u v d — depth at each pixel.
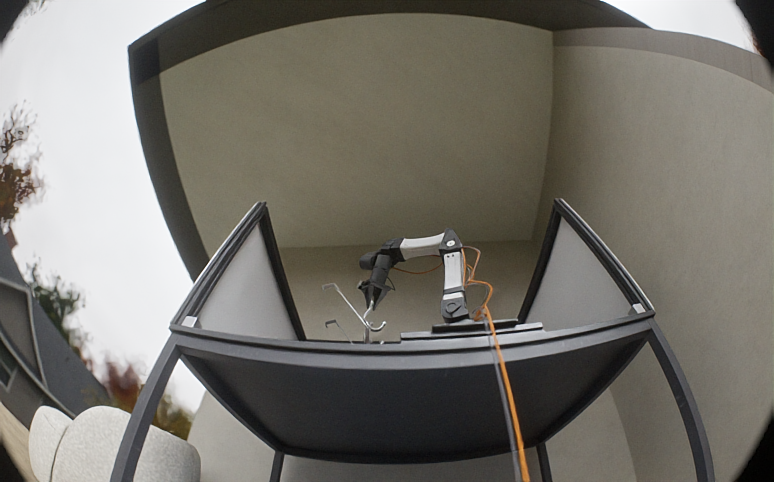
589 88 1.319
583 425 1.057
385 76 1.879
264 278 1.221
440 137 2.130
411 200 2.446
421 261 2.453
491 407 0.717
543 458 0.903
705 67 0.333
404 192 2.408
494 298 2.016
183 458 0.657
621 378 1.099
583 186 1.637
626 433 0.882
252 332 1.063
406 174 2.318
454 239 0.932
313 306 2.073
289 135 2.147
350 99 1.986
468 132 2.092
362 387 0.634
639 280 1.077
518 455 1.030
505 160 2.197
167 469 0.545
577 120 1.566
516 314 1.859
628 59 0.849
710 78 0.333
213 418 1.257
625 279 0.638
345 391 0.651
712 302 0.514
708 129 0.460
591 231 0.868
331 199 2.463
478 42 1.672
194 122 2.036
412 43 1.722
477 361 0.514
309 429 0.859
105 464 0.329
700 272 0.613
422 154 2.217
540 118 1.960
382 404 0.689
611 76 1.056
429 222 2.558
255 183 2.385
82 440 0.311
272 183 2.386
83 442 0.309
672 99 0.638
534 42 1.600
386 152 2.220
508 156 2.175
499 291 2.072
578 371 0.628
